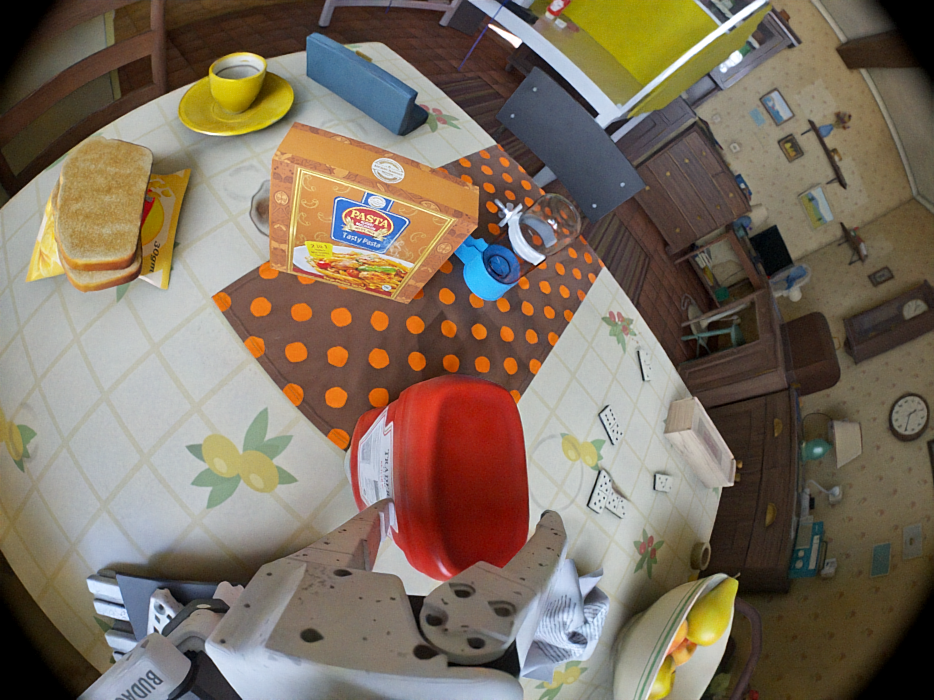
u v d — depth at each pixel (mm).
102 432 146
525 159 1849
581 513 335
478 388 124
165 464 170
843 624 323
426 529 100
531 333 376
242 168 263
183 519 164
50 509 92
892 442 604
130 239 155
